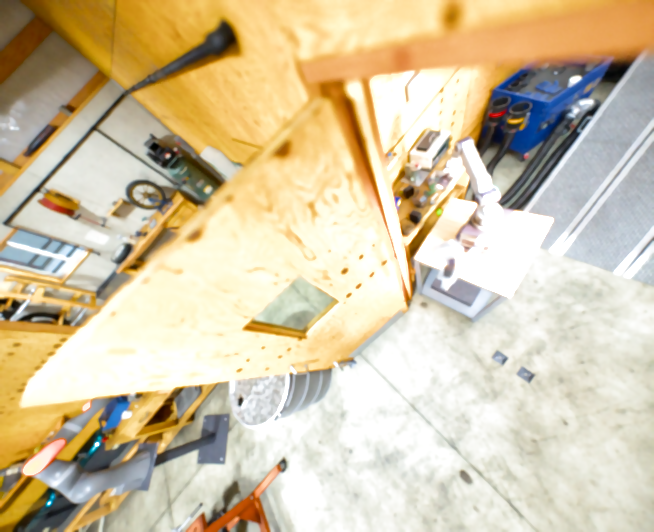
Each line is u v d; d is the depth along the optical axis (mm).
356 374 2074
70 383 457
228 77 628
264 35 396
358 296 1084
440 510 1461
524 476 1360
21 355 1619
